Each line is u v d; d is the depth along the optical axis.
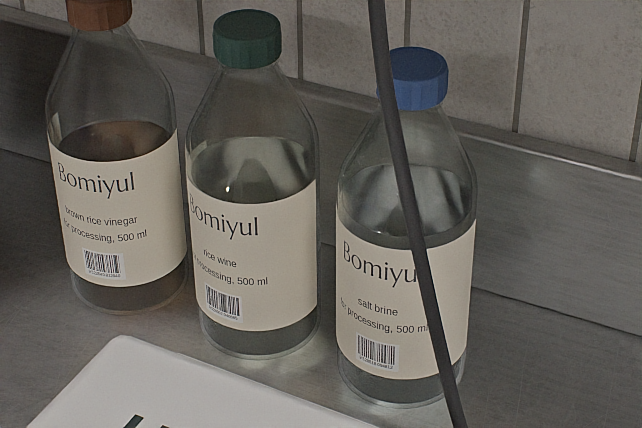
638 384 0.754
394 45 0.767
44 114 0.905
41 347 0.781
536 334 0.788
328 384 0.755
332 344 0.782
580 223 0.758
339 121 0.795
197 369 0.536
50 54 0.871
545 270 0.788
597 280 0.775
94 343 0.783
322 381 0.757
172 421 0.513
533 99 0.746
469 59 0.750
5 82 0.904
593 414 0.735
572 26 0.710
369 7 0.464
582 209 0.752
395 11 0.754
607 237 0.755
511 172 0.760
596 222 0.753
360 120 0.788
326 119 0.798
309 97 0.795
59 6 0.866
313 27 0.786
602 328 0.792
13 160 0.934
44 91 0.892
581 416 0.734
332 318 0.800
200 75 0.823
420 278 0.531
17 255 0.849
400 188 0.509
